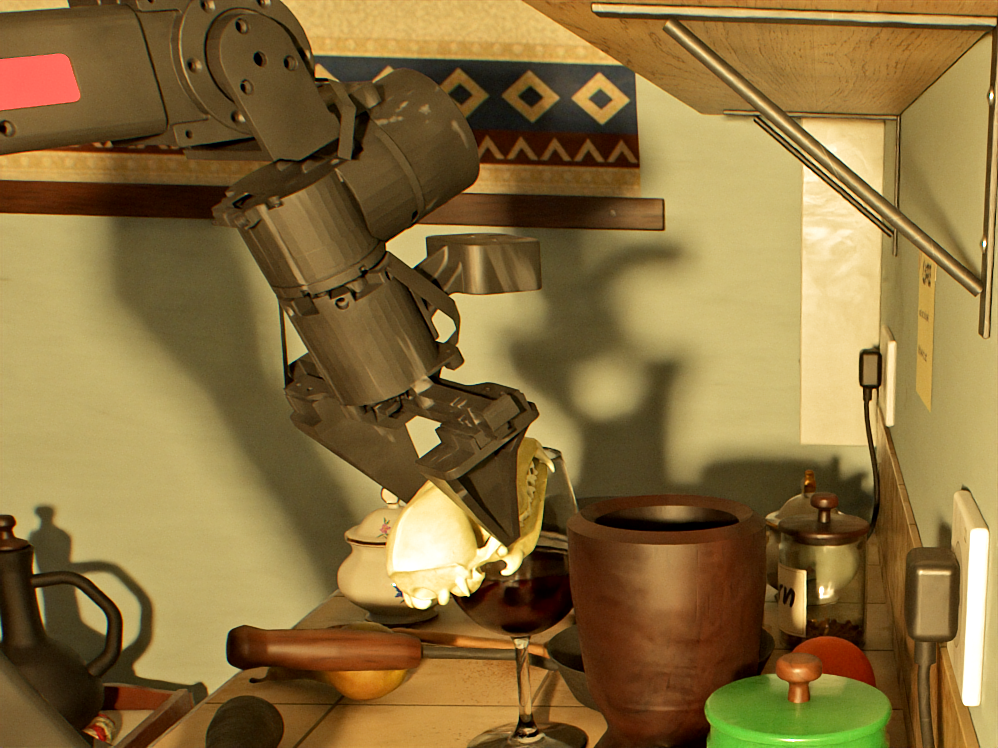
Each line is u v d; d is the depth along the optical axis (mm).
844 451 1889
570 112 1731
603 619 842
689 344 1834
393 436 766
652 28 650
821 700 752
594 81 1721
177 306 1789
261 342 1808
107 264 1768
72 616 1914
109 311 1787
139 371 1813
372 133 642
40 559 1887
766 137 1755
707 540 825
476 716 1066
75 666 1637
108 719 1697
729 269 1805
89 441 1839
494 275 710
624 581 826
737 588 847
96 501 1865
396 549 720
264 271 645
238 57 574
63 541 1880
